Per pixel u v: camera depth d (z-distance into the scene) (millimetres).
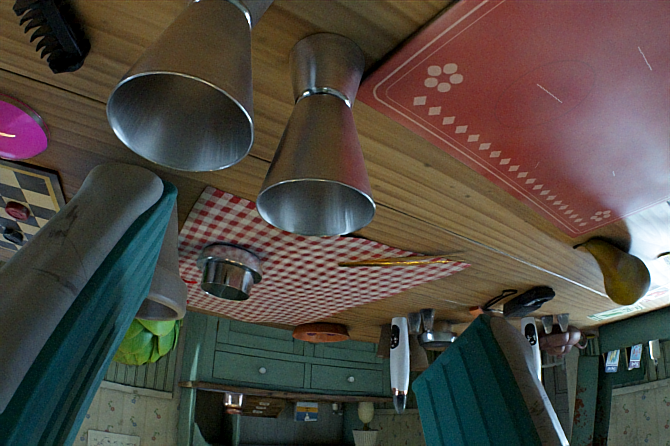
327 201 179
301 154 142
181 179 296
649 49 155
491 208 324
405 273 466
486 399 62
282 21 170
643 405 1726
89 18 157
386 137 247
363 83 200
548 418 54
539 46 167
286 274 481
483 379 64
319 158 140
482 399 63
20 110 203
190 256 441
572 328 738
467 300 579
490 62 181
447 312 646
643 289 374
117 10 156
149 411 1883
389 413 2756
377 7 162
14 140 211
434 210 331
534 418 53
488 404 61
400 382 622
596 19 147
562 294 559
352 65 178
